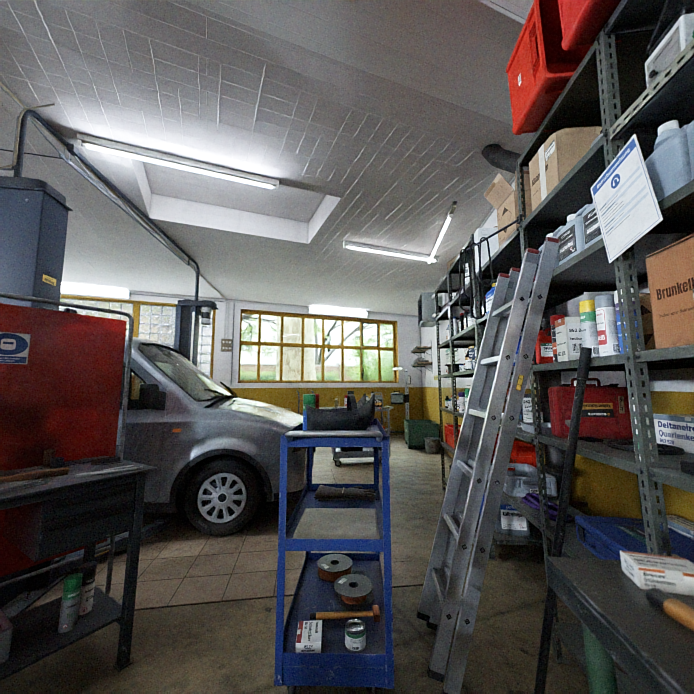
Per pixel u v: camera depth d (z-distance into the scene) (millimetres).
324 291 7198
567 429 1635
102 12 1881
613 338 1322
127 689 1496
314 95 2376
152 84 2302
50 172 3242
